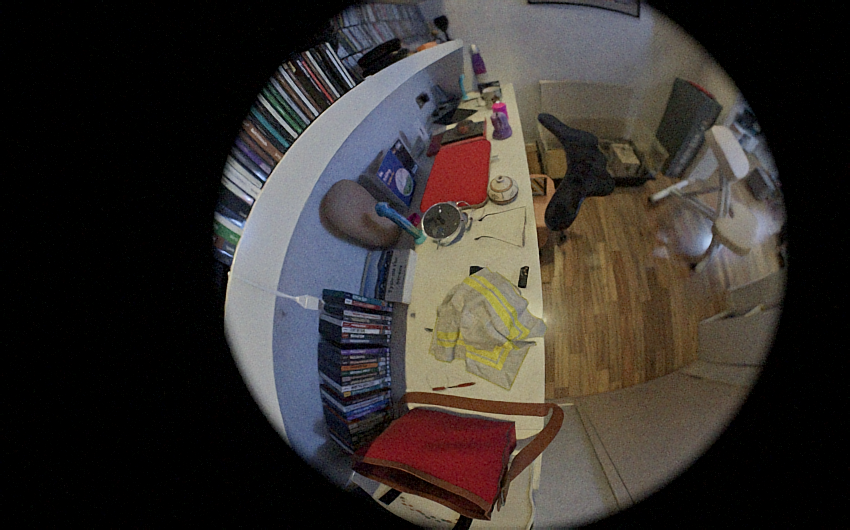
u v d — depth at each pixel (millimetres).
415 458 155
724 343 451
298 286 278
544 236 910
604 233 1205
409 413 295
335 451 154
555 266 1193
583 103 1061
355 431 203
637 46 485
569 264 1178
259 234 72
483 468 152
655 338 845
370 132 528
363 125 481
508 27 577
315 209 343
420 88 828
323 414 206
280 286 221
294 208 117
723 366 382
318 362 277
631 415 462
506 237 512
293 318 242
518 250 490
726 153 357
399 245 584
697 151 857
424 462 149
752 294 416
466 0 358
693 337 739
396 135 696
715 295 774
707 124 574
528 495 128
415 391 384
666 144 1078
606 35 501
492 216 548
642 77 718
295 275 273
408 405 367
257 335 53
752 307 384
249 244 59
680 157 1000
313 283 329
